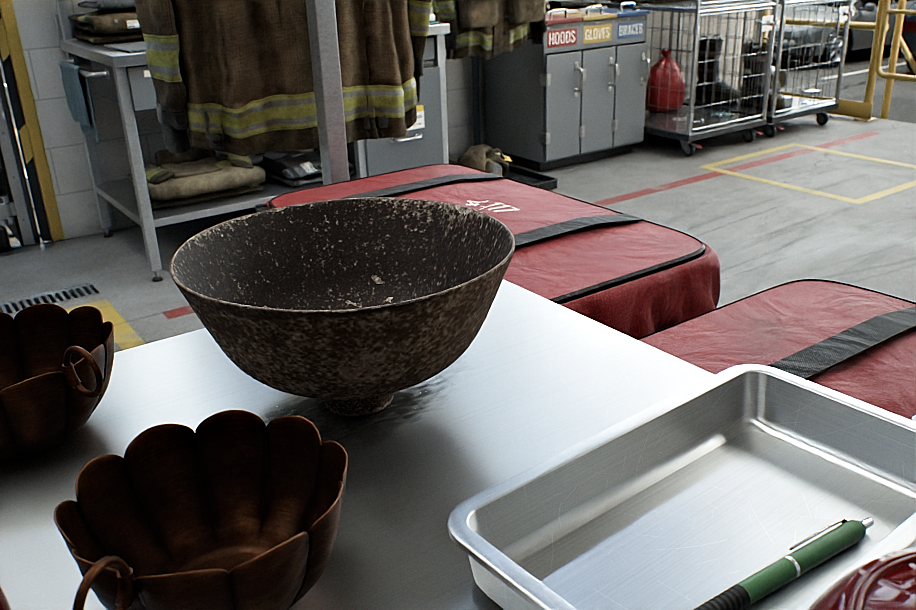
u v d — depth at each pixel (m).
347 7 1.658
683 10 4.606
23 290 3.272
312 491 0.411
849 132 5.325
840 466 0.464
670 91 5.309
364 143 3.654
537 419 0.527
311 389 0.467
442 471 0.478
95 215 3.869
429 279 0.587
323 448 0.401
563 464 0.418
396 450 0.499
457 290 0.444
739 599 0.363
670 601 0.374
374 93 1.766
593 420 0.523
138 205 3.207
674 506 0.436
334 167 1.658
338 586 0.395
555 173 4.631
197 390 0.575
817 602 0.268
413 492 0.461
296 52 1.613
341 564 0.409
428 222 0.592
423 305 0.435
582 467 0.427
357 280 0.601
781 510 0.430
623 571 0.393
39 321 0.561
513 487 0.401
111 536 0.388
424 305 0.435
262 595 0.333
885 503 0.433
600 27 4.546
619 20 4.609
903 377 0.815
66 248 3.719
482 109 4.929
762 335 0.927
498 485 0.403
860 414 0.457
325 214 0.600
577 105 4.590
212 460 0.424
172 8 1.490
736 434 0.496
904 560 0.268
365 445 0.505
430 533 0.429
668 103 4.831
